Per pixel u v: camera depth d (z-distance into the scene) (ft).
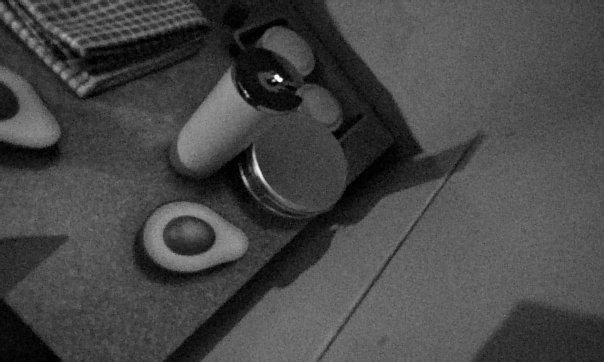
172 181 1.343
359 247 1.271
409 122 2.198
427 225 1.100
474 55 1.776
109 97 1.320
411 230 1.169
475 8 1.662
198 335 1.462
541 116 1.355
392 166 2.087
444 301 0.733
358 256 1.205
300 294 1.211
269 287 1.468
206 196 1.398
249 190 1.343
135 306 1.137
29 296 1.003
